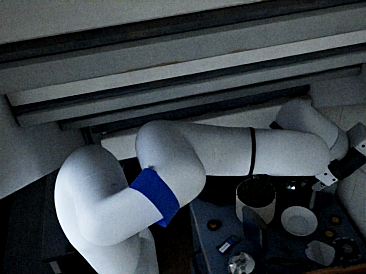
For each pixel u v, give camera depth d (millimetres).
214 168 656
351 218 1252
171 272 1998
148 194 538
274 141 660
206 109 1236
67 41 271
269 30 298
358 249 1147
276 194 1328
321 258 1131
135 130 1210
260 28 295
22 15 254
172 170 554
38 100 565
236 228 1241
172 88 599
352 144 804
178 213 2266
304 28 303
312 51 612
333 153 790
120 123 1200
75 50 279
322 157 692
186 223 2211
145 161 589
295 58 613
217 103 1230
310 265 1131
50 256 1609
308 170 681
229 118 1238
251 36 298
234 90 928
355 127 822
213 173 668
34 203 2110
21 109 567
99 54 281
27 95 556
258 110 1243
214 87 614
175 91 604
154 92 597
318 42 604
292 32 303
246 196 1206
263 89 942
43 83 286
